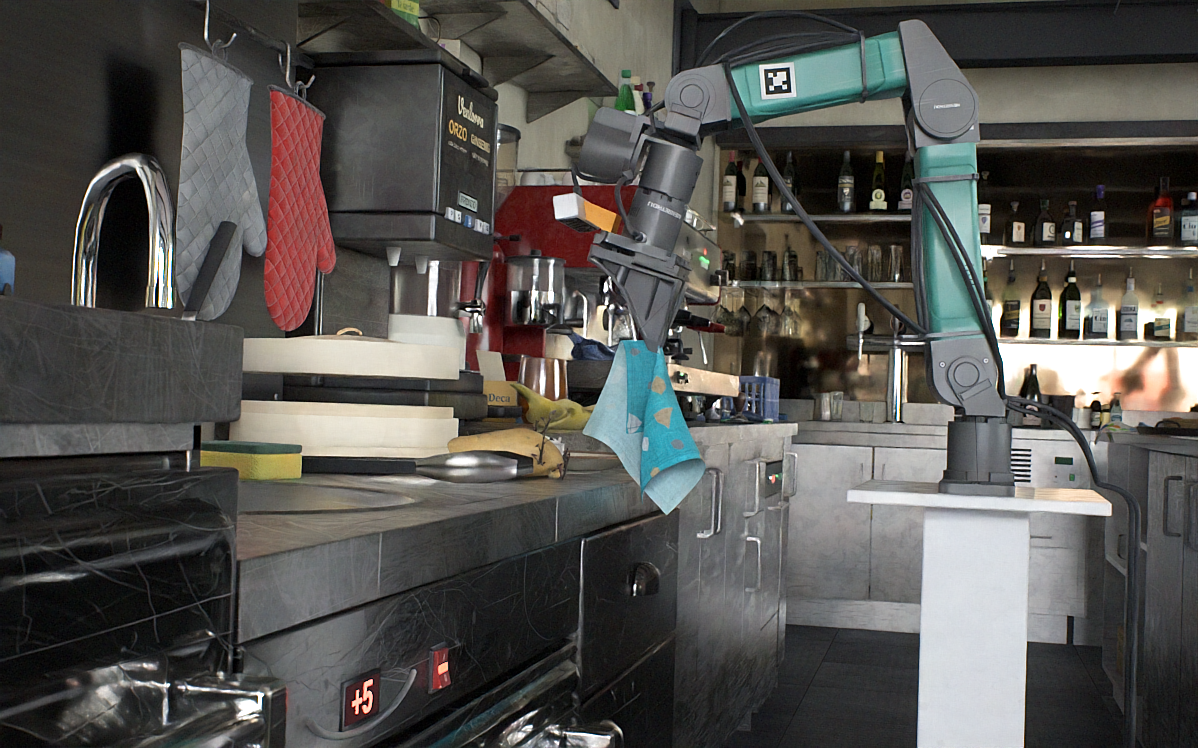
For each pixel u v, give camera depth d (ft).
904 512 20.022
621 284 4.687
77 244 4.157
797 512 20.402
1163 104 21.278
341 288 6.595
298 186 5.734
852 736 13.564
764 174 22.353
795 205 4.225
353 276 6.723
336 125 6.363
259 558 2.212
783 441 15.224
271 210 5.566
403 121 6.281
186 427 2.111
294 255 5.716
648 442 4.572
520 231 9.751
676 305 4.709
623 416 4.675
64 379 1.712
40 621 1.633
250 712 1.847
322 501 3.931
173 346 1.949
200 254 5.011
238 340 2.126
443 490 3.968
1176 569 10.634
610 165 4.668
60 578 1.665
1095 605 19.343
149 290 3.639
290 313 5.690
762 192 22.337
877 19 19.037
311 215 5.853
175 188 5.226
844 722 14.166
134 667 1.802
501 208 9.791
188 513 1.935
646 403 4.728
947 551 4.433
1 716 1.559
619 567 4.626
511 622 3.509
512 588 3.509
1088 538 19.392
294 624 2.338
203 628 1.993
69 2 4.573
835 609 20.452
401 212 6.284
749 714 13.657
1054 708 15.216
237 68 5.200
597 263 4.685
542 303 9.121
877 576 20.091
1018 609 4.367
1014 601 4.371
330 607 2.472
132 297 4.972
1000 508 4.176
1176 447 10.387
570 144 14.239
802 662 17.482
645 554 5.021
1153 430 12.920
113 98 4.826
